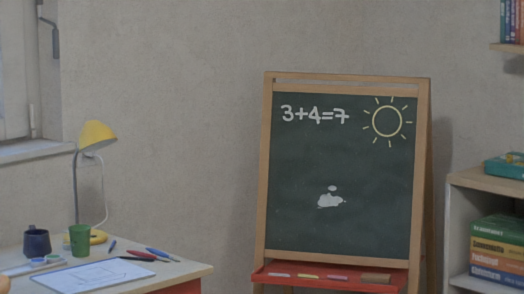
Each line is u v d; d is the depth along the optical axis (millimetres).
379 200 4784
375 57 5440
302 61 5257
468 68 5107
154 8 4726
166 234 4907
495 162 4686
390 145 4773
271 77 4909
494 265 4724
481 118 5098
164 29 4770
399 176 4762
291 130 4886
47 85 4561
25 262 4078
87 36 4548
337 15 5354
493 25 4990
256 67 5096
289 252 4883
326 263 4946
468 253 4863
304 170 4870
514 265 4660
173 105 4846
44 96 4584
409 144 4752
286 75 4890
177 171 4902
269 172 4911
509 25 4698
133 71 4702
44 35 4530
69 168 4572
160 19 4752
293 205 4882
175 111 4857
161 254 4110
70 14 4488
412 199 4747
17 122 4525
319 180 4852
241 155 5106
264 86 4917
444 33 5165
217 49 4951
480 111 5097
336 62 5387
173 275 3940
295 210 4879
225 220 5096
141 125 4760
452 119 5201
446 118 5222
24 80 4521
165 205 4885
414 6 5252
